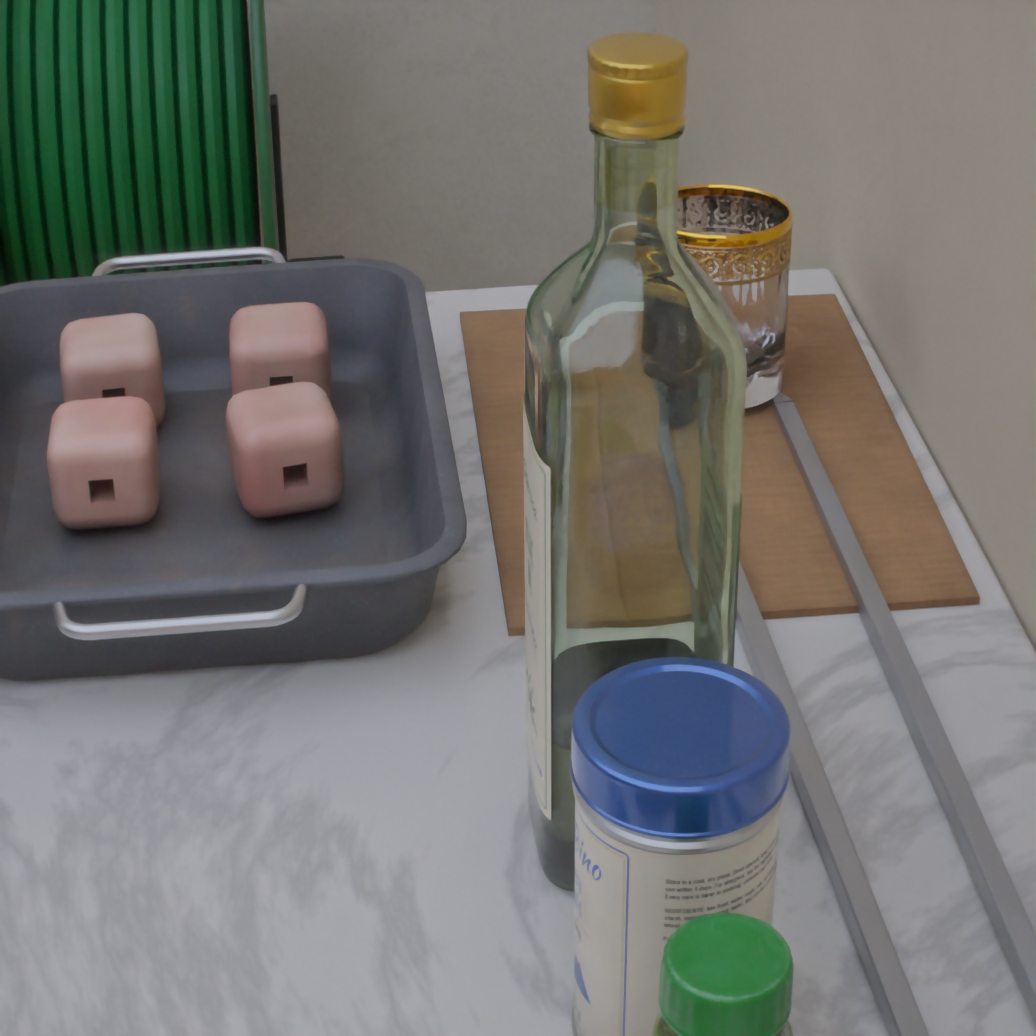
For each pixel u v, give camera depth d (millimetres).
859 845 821
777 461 1052
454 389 1123
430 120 1796
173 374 1124
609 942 692
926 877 805
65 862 814
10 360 1107
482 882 806
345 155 1802
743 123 1465
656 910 675
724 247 1042
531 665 778
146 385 1060
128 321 1075
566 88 1797
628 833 664
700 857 663
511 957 772
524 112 1803
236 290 1117
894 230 1116
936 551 984
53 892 800
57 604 862
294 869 812
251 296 1119
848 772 858
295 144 1791
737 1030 611
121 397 1012
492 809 841
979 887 791
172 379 1124
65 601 864
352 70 1765
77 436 981
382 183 1819
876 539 993
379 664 922
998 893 776
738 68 1467
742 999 606
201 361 1126
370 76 1770
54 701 900
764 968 617
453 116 1797
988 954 769
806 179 1299
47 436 1082
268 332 1063
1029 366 921
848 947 774
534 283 1884
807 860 814
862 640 934
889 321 1139
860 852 817
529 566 761
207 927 785
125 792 850
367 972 765
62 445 978
